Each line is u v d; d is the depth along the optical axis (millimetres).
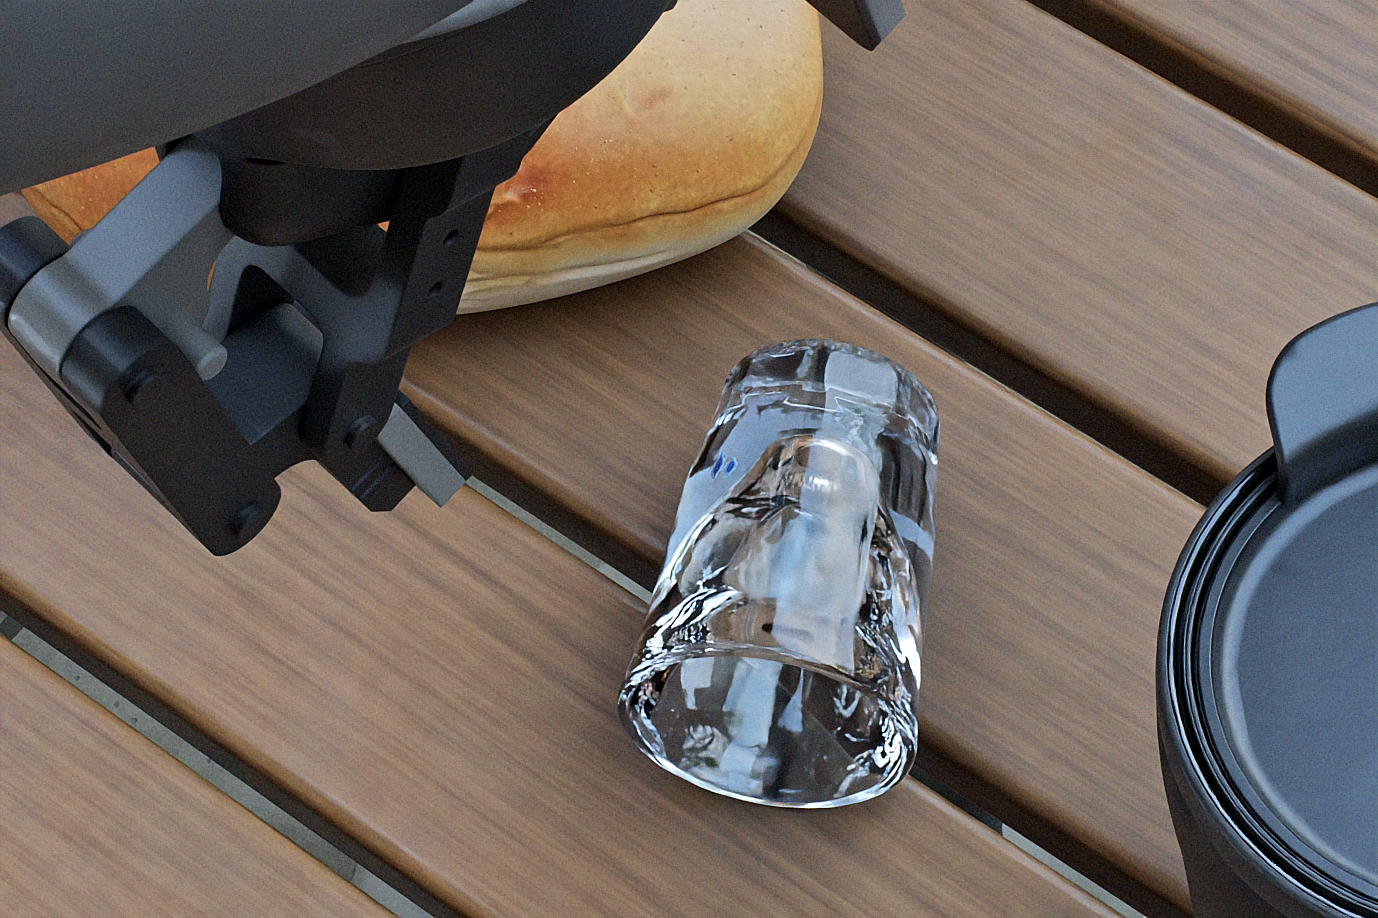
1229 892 562
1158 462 739
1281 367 570
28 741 719
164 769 714
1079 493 727
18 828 711
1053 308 746
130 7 241
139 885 703
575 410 744
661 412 742
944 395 739
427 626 724
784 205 763
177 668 724
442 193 477
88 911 702
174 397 475
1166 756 564
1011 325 745
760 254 757
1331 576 571
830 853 696
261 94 274
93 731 719
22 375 757
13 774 716
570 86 439
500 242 724
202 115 271
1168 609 565
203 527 503
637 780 706
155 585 733
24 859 708
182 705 721
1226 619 568
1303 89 766
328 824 711
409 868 702
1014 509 726
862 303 751
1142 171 760
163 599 731
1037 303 747
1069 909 687
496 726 713
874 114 771
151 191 470
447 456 547
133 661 726
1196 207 755
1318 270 746
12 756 718
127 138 264
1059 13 793
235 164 460
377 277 492
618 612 722
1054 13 794
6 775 716
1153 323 743
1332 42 771
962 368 742
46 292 466
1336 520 576
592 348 750
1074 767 700
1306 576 572
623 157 720
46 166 260
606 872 697
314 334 520
